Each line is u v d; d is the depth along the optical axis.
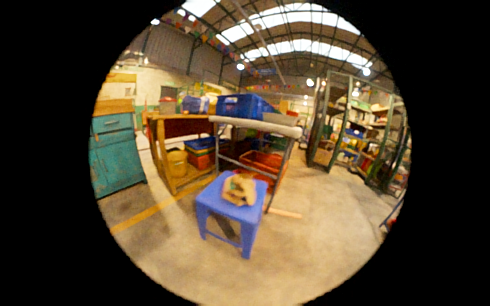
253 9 1.773
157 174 0.923
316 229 0.578
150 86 2.645
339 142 1.384
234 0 0.413
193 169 1.066
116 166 0.414
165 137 0.910
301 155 2.493
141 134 2.405
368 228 0.417
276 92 8.094
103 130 0.272
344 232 0.484
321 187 1.164
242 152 1.622
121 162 0.459
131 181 0.552
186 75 3.924
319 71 5.661
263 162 1.402
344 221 0.593
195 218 0.594
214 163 1.267
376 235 0.302
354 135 1.678
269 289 0.215
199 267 0.287
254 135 2.057
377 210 0.571
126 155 0.500
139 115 2.677
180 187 0.855
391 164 0.795
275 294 0.184
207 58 4.532
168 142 2.047
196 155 0.955
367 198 0.834
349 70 3.570
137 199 0.518
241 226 0.313
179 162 0.799
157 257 0.235
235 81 7.619
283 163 0.574
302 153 2.696
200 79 4.756
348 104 1.119
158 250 0.276
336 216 0.672
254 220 0.300
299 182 1.263
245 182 0.351
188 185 0.915
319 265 0.300
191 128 1.204
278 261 0.375
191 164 1.145
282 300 0.146
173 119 0.939
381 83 2.069
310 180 1.330
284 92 7.706
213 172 1.243
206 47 4.063
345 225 0.548
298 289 0.190
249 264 0.358
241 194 0.338
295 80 6.954
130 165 0.544
